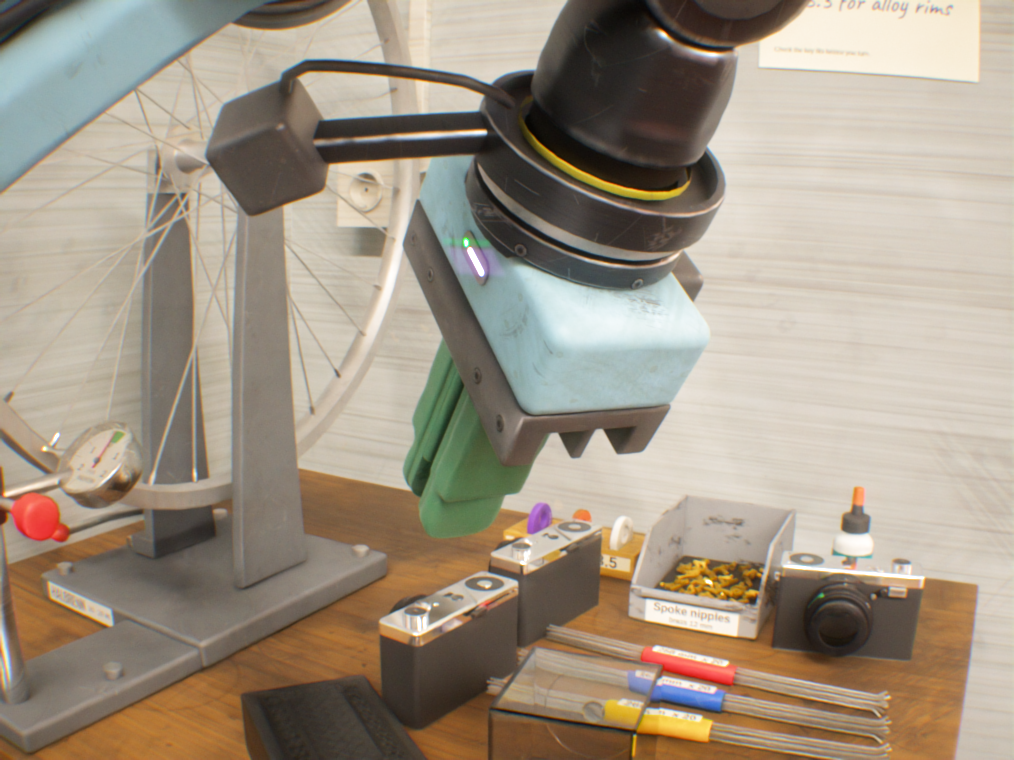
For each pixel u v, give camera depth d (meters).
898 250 0.826
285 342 0.750
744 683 0.636
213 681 0.620
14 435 0.577
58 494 0.867
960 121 0.781
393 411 1.111
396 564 0.864
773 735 0.551
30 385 0.827
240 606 0.699
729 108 0.880
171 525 0.796
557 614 0.731
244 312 0.704
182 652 0.622
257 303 0.716
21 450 0.606
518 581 0.691
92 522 0.754
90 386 0.895
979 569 0.827
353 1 1.059
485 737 0.572
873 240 0.836
